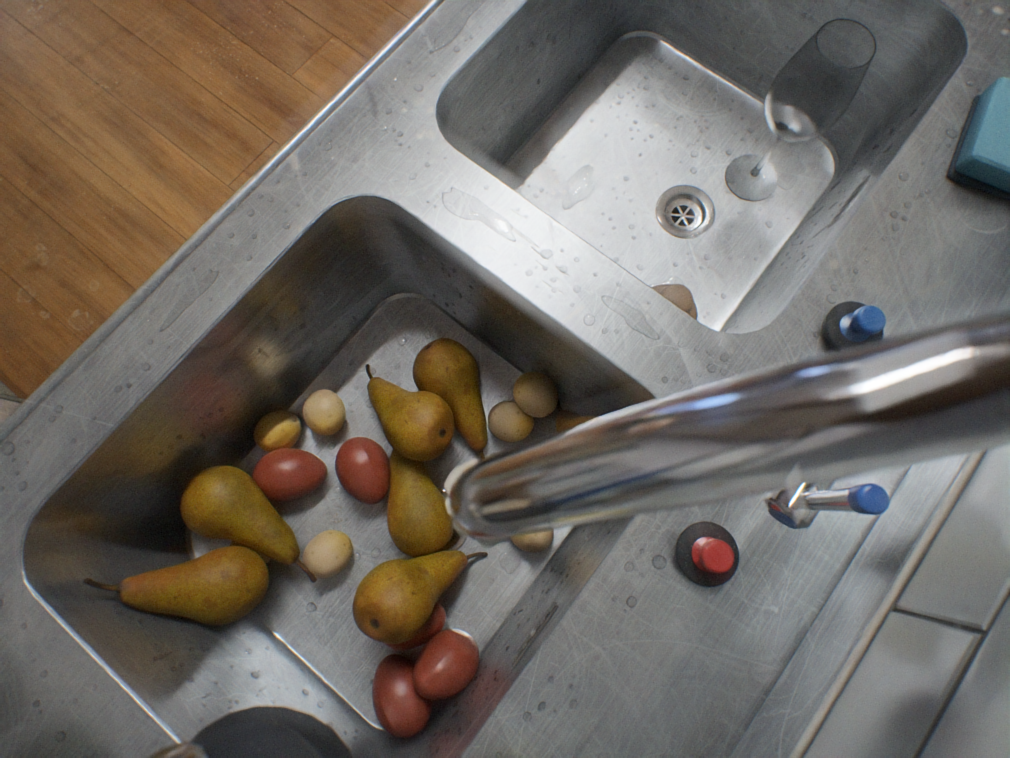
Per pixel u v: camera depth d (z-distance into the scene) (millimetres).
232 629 590
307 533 660
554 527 141
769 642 435
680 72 807
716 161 773
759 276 731
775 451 100
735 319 687
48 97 1613
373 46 1647
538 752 419
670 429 110
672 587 445
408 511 597
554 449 132
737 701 426
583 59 767
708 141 780
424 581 552
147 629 501
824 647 405
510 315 567
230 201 522
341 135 544
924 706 307
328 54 1642
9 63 1641
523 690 429
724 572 436
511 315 565
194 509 576
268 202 527
